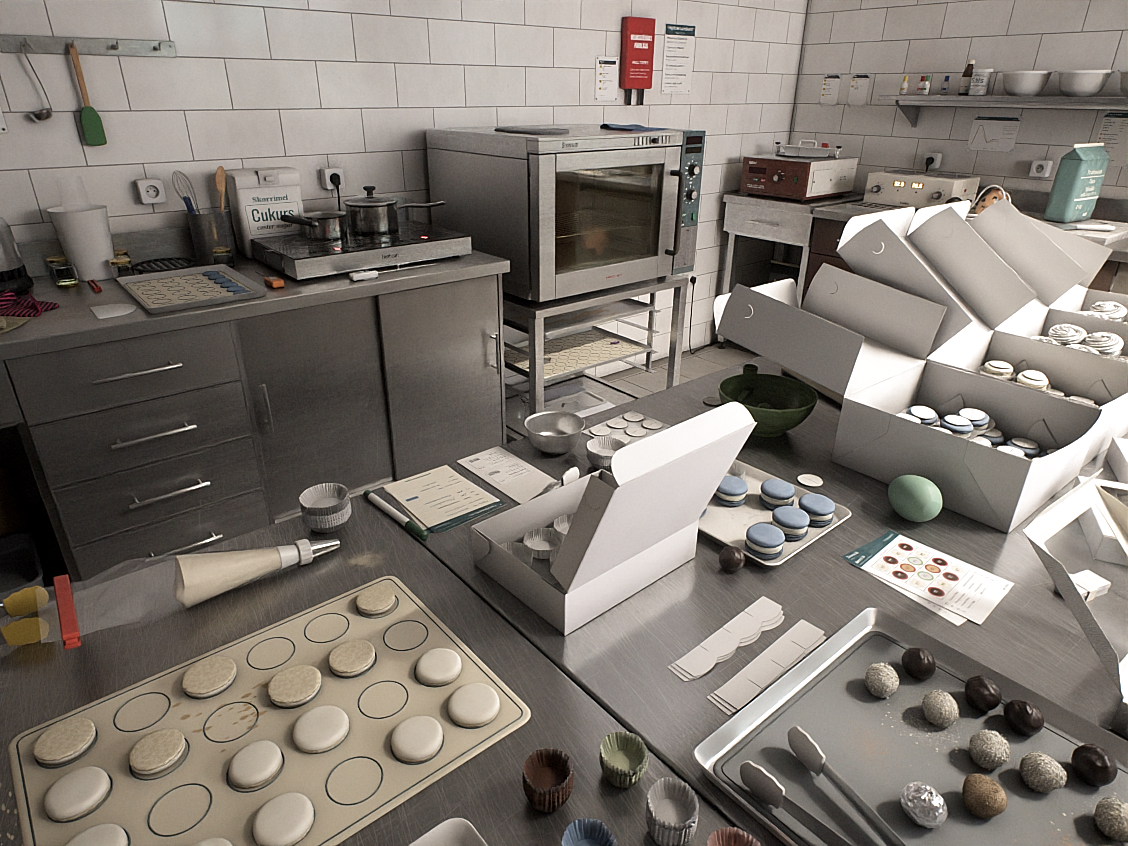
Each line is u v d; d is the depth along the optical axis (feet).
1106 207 10.249
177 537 6.594
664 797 1.801
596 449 3.579
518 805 1.865
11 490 6.910
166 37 7.050
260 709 2.139
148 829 1.792
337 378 7.238
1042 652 2.385
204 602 2.592
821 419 4.065
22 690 2.210
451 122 9.264
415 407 7.867
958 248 4.443
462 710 2.098
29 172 6.736
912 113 11.826
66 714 2.118
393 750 1.992
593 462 3.481
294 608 2.565
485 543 2.663
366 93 8.456
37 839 1.766
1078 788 1.904
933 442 3.159
